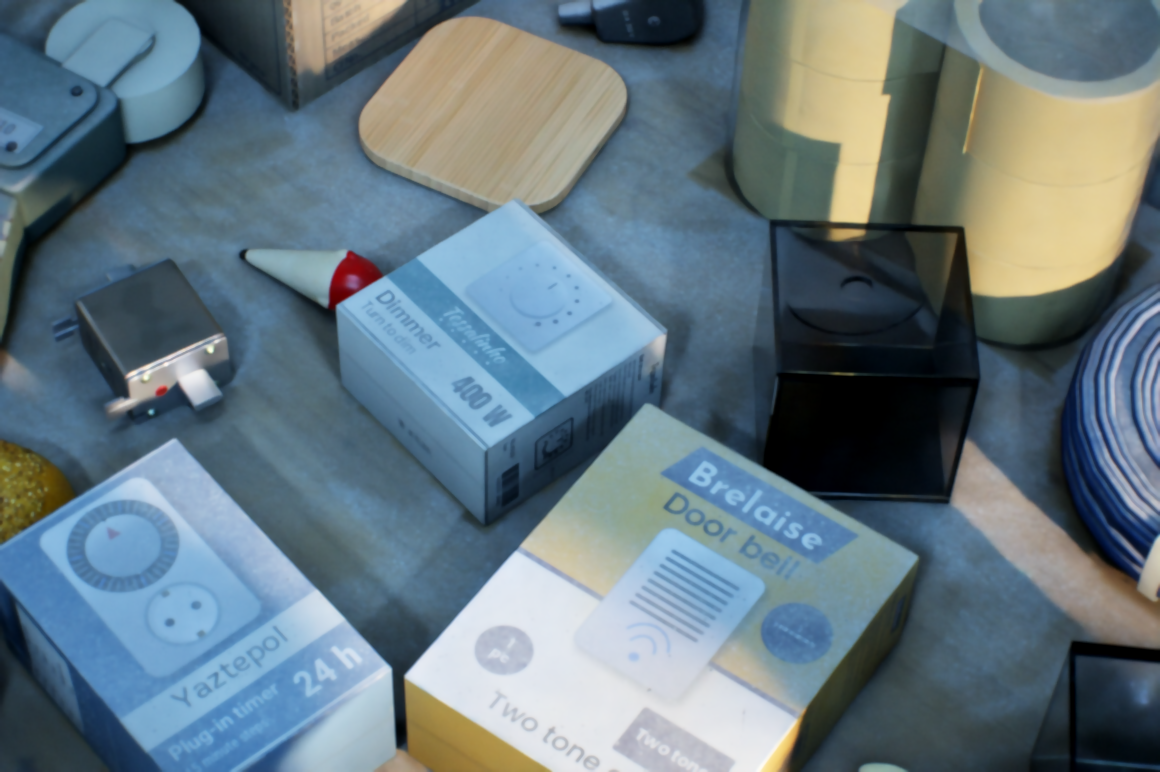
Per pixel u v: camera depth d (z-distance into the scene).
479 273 0.969
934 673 0.919
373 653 0.846
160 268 0.993
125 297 0.983
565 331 0.952
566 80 1.096
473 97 1.087
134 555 0.869
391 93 1.087
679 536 0.887
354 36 1.089
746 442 0.984
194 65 1.062
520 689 0.846
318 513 0.956
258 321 1.015
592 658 0.854
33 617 0.851
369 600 0.931
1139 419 0.941
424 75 1.095
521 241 0.980
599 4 1.107
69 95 1.034
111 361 0.965
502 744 0.836
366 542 0.948
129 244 1.039
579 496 0.897
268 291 1.025
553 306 0.960
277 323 1.015
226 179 1.064
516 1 1.140
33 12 1.127
